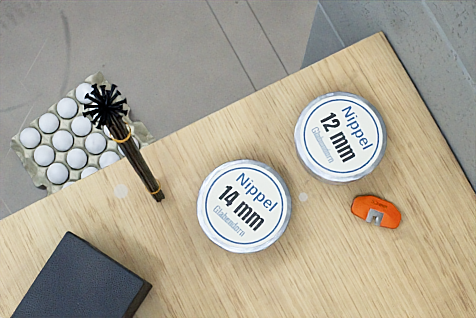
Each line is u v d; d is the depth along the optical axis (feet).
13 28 5.358
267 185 2.111
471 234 2.185
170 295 2.147
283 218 2.094
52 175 4.933
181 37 5.346
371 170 2.122
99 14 5.379
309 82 2.273
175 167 2.220
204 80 5.284
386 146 2.235
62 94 5.261
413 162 2.226
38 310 1.942
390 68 2.283
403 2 2.071
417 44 2.123
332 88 2.270
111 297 1.951
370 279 2.159
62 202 2.198
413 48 2.166
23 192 5.123
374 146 2.135
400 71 2.282
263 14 5.383
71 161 4.974
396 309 2.142
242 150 2.231
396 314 2.139
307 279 2.158
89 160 5.015
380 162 2.226
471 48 1.814
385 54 2.292
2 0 5.402
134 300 1.964
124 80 5.282
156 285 2.153
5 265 2.161
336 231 2.186
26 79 5.282
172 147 2.232
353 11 2.500
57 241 2.176
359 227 2.188
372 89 2.270
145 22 5.368
